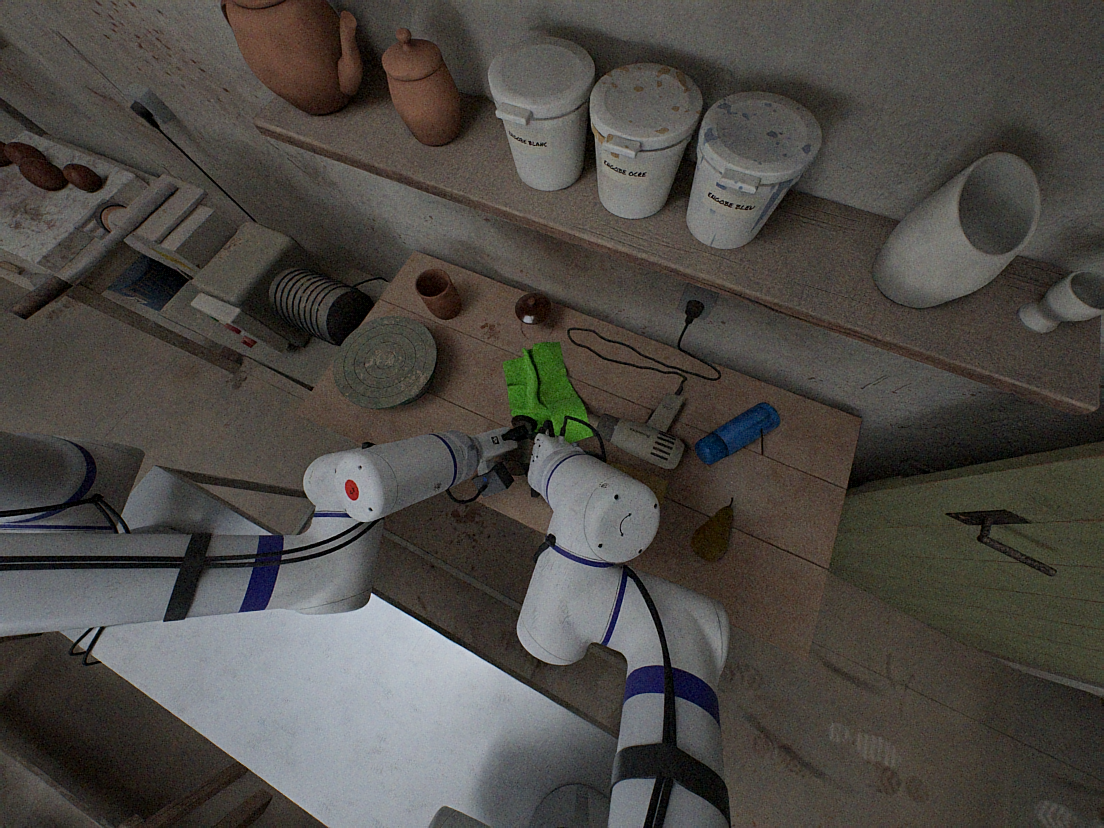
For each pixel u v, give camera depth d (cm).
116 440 186.9
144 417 190.6
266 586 46.9
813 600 76.7
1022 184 37.6
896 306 45.8
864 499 86.4
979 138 40.2
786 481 84.6
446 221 93.8
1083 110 35.6
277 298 97.9
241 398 192.9
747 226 45.1
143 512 92.5
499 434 69.0
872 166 46.3
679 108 41.2
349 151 56.6
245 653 82.0
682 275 49.3
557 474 49.3
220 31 71.1
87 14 82.8
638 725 33.7
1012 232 39.6
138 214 89.4
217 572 44.0
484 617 157.6
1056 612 86.3
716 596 77.3
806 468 85.5
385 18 55.6
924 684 146.8
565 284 96.1
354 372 85.9
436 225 97.2
